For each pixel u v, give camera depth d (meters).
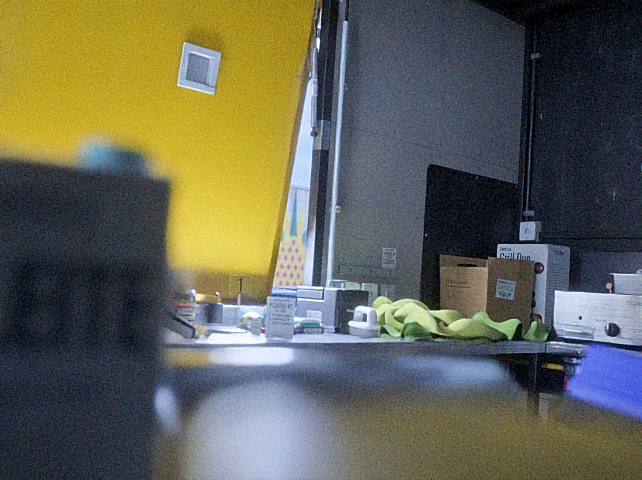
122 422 0.281
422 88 2.819
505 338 2.348
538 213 3.175
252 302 2.590
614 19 2.991
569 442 0.140
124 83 2.118
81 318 0.274
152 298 0.288
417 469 0.112
